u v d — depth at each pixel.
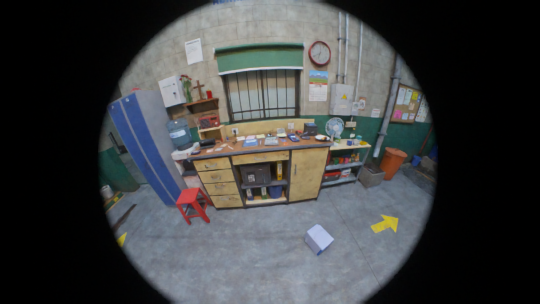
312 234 1.020
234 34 0.903
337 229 1.203
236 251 1.091
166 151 1.202
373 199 1.478
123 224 1.211
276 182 1.442
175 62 0.962
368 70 1.141
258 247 1.130
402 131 1.689
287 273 0.875
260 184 1.425
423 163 1.805
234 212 1.575
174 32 0.775
